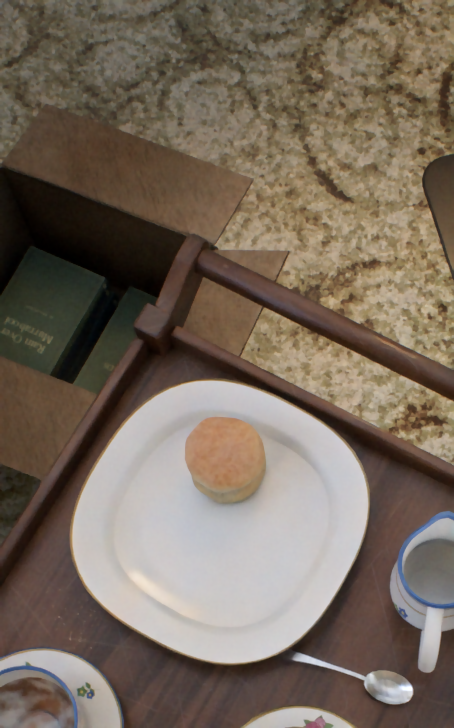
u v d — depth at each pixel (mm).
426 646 892
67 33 1985
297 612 970
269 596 984
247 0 2000
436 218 1884
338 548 984
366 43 1976
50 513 1014
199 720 966
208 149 1923
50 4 2000
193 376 1047
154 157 1664
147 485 1010
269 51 1973
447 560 980
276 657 975
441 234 1877
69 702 933
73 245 1778
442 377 993
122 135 1678
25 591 996
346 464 1002
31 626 988
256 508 1006
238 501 1007
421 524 1009
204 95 1951
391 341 1003
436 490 1017
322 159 1917
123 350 1735
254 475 976
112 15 1994
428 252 1871
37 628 987
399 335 1833
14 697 943
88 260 1805
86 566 979
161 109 1944
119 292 1851
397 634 984
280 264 1529
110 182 1639
